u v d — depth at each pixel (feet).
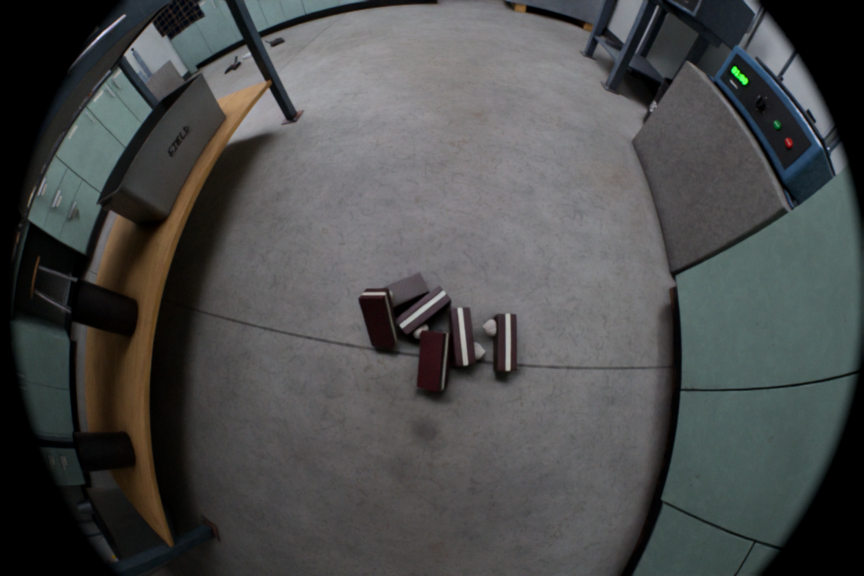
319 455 1.600
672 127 1.639
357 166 2.302
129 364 1.056
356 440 1.643
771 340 0.574
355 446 1.630
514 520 1.433
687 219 1.671
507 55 3.021
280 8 3.451
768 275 0.635
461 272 1.982
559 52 3.195
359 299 1.566
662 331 1.806
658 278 1.947
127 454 0.727
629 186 2.244
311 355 1.817
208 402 1.674
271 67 1.809
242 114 1.752
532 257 2.010
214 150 1.605
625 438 1.570
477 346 1.704
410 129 2.436
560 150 2.355
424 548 1.371
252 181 2.332
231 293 1.966
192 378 1.729
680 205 1.753
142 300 1.212
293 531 1.366
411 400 1.728
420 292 1.801
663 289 1.916
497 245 2.041
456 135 2.398
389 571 1.283
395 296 1.797
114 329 0.913
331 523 1.423
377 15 3.910
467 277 1.970
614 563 1.144
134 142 1.095
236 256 2.070
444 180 2.226
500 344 1.660
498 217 2.113
